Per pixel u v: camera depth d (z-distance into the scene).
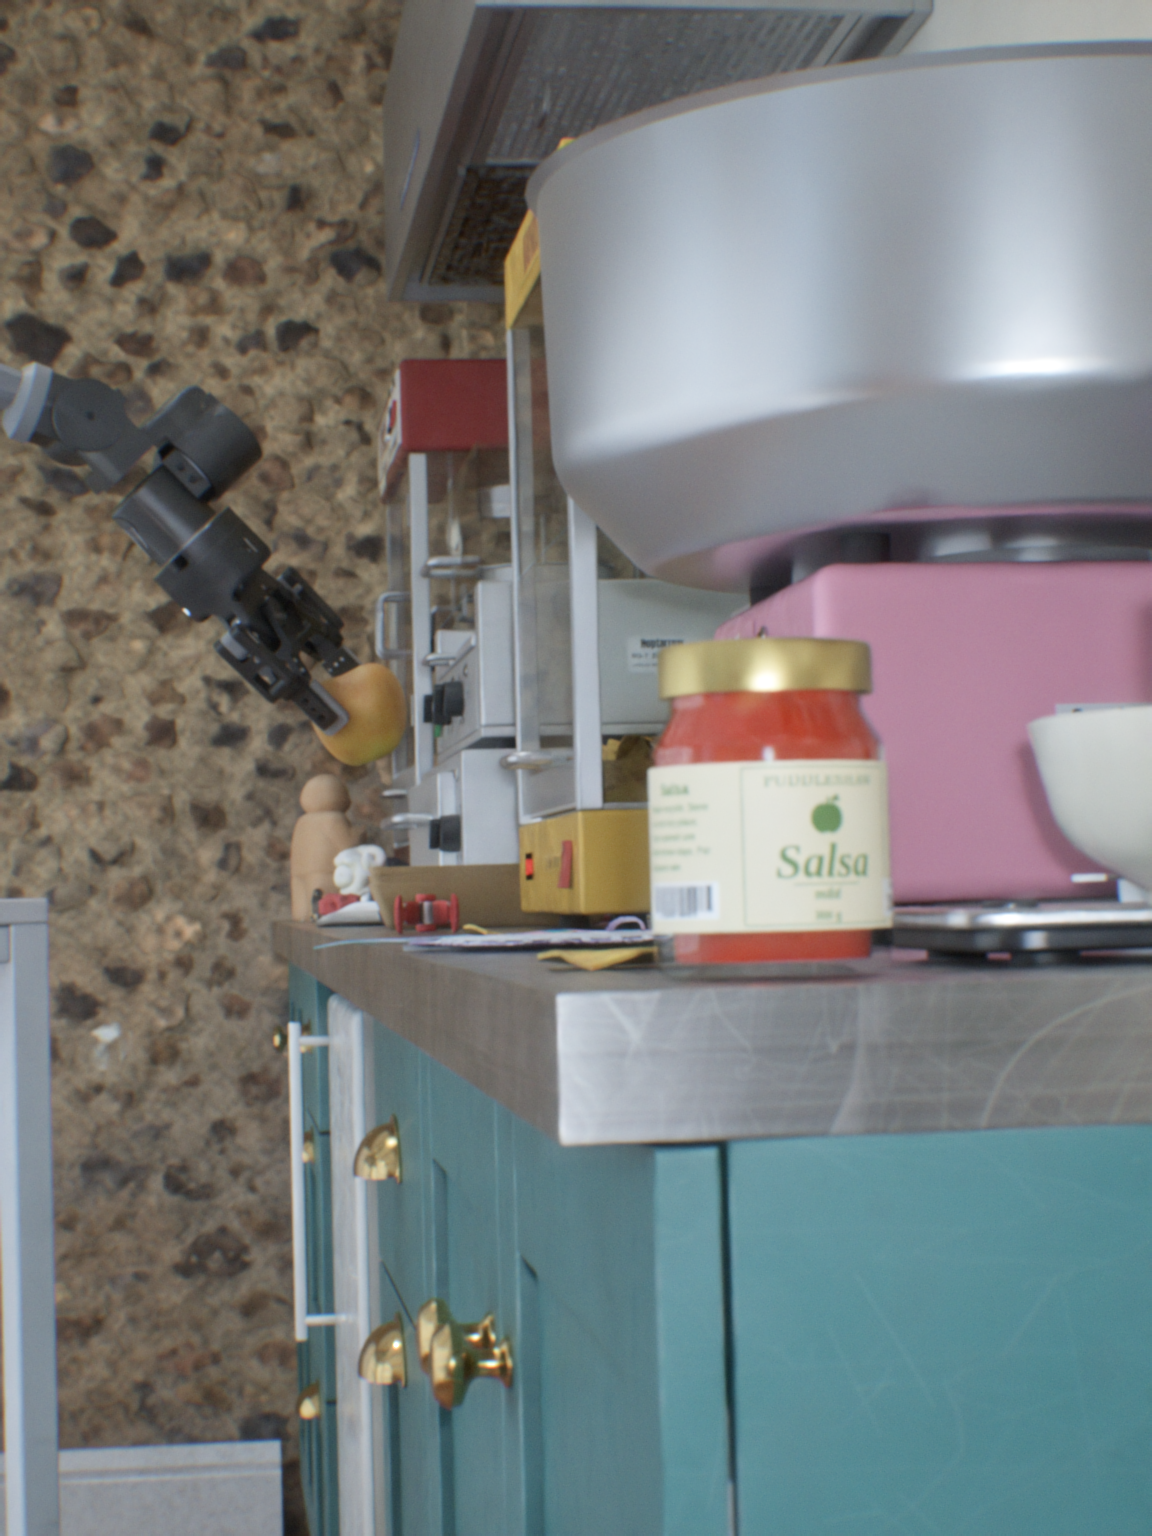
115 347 4.391
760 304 1.305
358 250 4.437
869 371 1.278
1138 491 1.292
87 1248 4.321
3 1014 1.856
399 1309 1.872
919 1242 0.782
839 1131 0.780
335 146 4.448
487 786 2.853
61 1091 4.328
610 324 1.382
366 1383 2.659
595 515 1.485
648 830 2.052
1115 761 0.951
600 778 2.049
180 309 4.405
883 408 1.281
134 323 4.398
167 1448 4.294
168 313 4.406
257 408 4.413
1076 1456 0.784
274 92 4.435
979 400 1.267
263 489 4.409
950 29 2.865
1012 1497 0.782
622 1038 0.774
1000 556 1.445
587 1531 0.996
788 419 1.304
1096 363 1.255
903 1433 0.779
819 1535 0.775
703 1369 0.774
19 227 4.376
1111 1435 0.786
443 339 4.449
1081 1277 0.787
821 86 1.288
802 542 1.390
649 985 0.820
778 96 1.299
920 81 1.269
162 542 2.061
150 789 4.367
